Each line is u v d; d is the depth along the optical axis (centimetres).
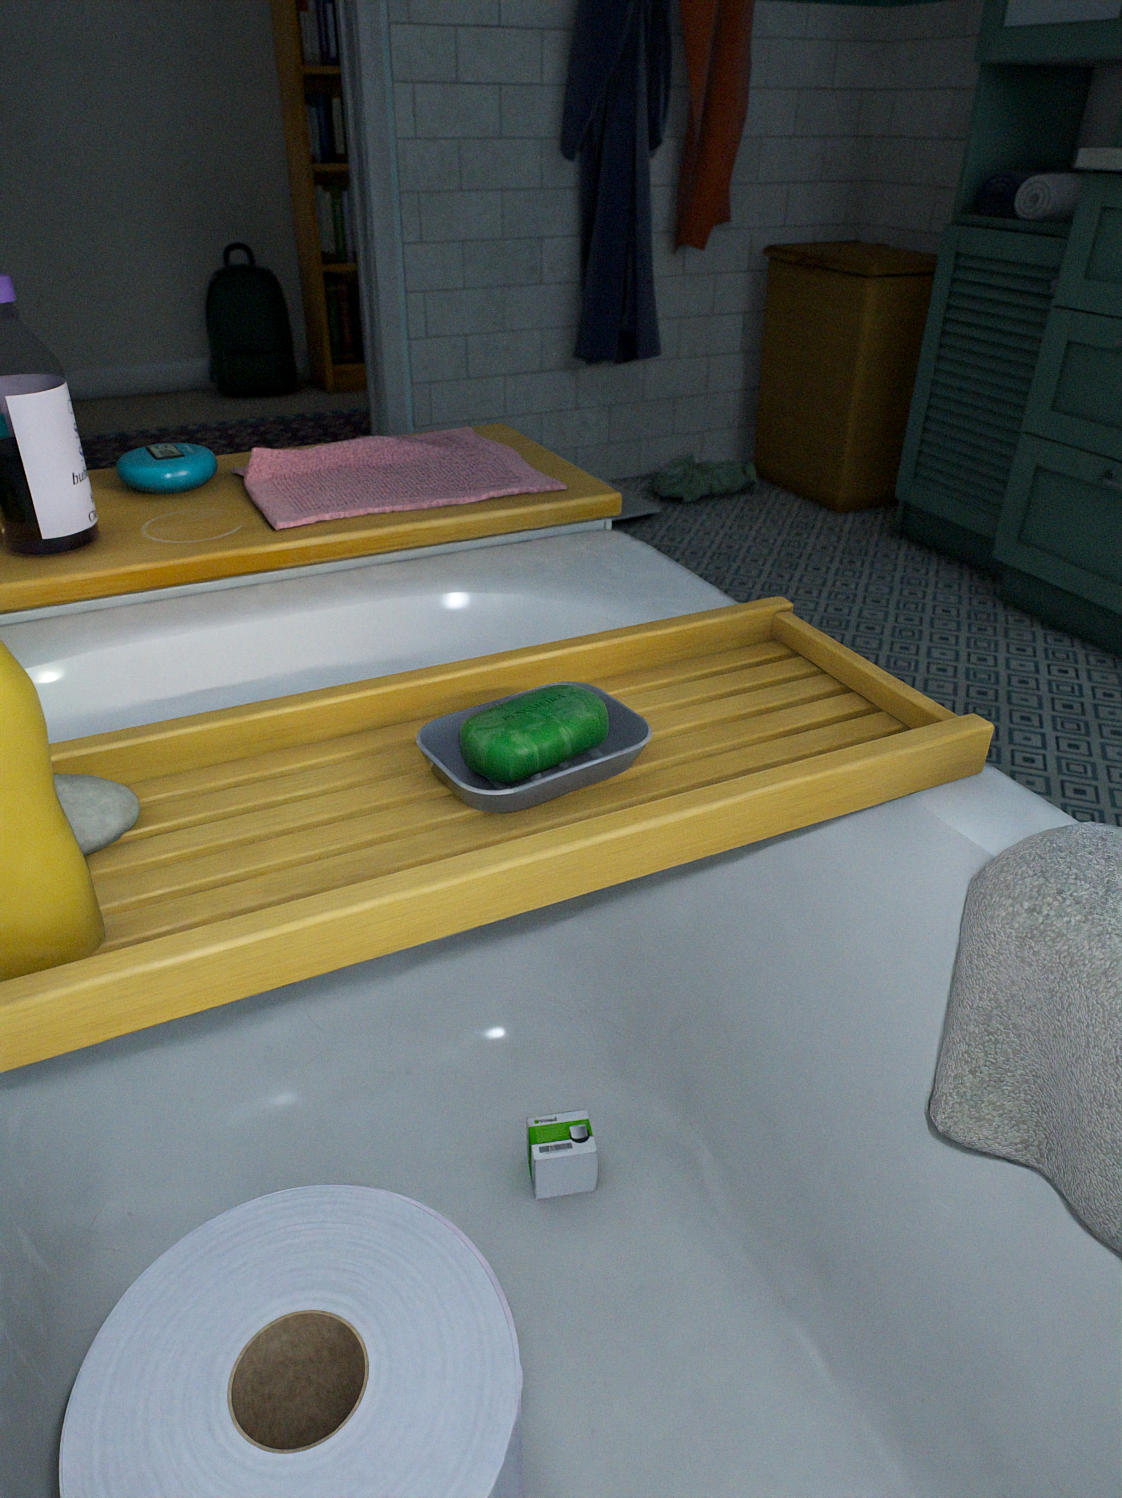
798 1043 73.1
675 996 85.1
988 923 51.8
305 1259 56.2
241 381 363.2
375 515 91.5
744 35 234.3
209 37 333.5
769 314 271.3
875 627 208.8
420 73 222.0
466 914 48.9
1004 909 51.3
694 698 67.3
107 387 367.5
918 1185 64.5
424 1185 85.1
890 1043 64.9
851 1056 68.3
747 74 240.1
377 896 46.5
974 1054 53.5
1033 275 203.0
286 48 328.5
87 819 51.8
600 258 244.0
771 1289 77.4
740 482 279.2
